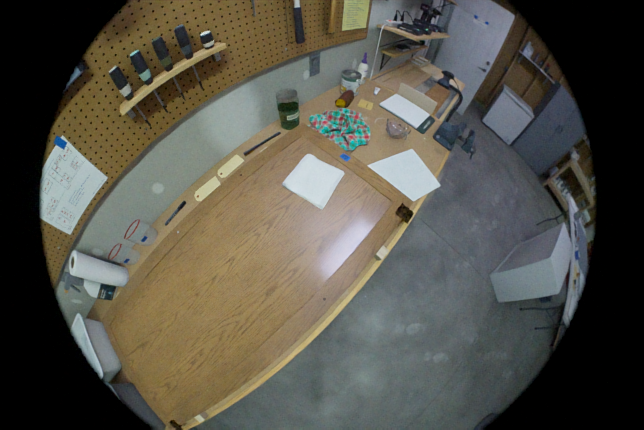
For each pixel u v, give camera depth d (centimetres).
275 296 47.8
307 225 56.9
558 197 161.2
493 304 120.2
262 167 65.9
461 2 100.2
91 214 32.9
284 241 54.7
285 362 43.3
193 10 23.9
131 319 38.5
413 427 72.5
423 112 90.2
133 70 23.8
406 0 71.0
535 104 157.2
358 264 51.6
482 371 89.3
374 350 113.3
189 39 30.0
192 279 48.2
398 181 70.4
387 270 141.0
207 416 29.1
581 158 103.7
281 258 52.5
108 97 22.0
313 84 85.1
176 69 30.4
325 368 107.5
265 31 44.5
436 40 178.1
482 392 76.1
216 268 50.3
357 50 86.7
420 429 69.7
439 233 154.3
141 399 23.7
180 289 46.4
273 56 55.0
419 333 117.1
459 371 95.2
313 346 115.5
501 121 206.5
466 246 148.1
